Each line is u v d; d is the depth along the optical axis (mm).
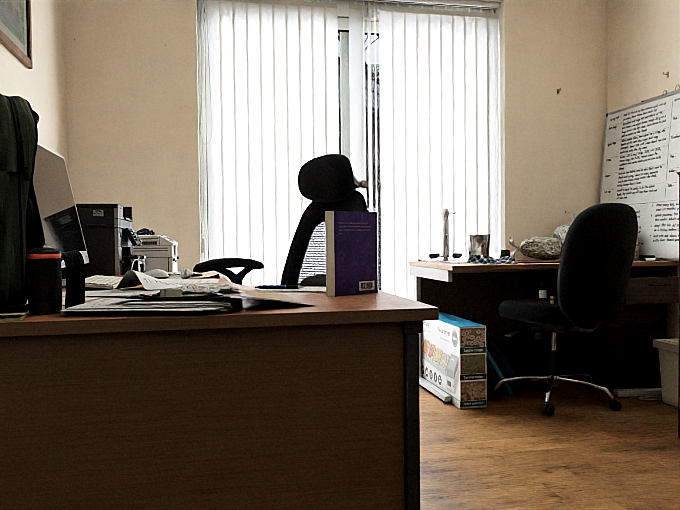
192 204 3727
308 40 3914
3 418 1185
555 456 2549
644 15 3882
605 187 4179
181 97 3699
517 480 2301
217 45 3805
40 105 3021
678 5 3601
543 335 3453
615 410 3192
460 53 4115
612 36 4192
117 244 2448
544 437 2792
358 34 3976
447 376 3436
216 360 1261
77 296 1342
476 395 3286
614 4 4166
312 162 2439
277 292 1719
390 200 4045
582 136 4226
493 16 4152
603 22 4236
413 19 4047
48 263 1252
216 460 1266
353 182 2306
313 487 1308
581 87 4215
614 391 3517
